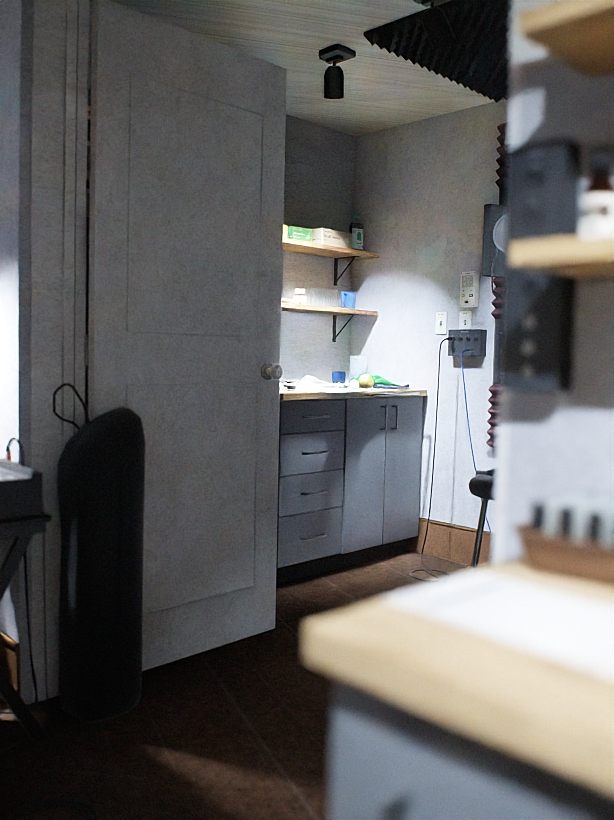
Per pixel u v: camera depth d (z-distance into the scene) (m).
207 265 2.472
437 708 0.524
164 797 1.725
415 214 3.951
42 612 2.177
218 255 2.502
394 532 3.838
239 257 2.566
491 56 2.957
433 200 3.866
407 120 3.922
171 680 2.357
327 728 2.073
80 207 2.181
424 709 0.532
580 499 0.828
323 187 4.084
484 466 3.697
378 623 0.621
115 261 2.229
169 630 2.452
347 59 3.062
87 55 2.164
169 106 2.328
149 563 2.381
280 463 3.263
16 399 2.097
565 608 0.664
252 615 2.711
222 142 2.484
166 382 2.386
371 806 0.605
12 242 2.090
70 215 2.149
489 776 0.524
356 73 3.283
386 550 3.914
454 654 0.558
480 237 3.674
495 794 0.521
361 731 0.610
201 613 2.543
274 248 2.678
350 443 3.566
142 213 2.284
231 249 2.539
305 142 3.972
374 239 4.156
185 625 2.498
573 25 0.759
